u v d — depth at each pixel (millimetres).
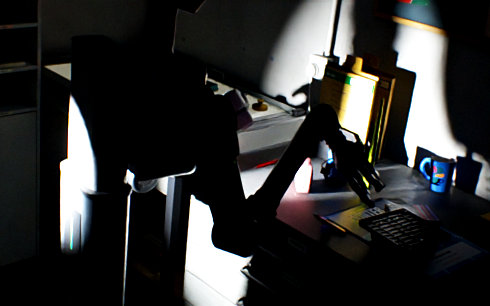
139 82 1779
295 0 2951
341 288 2020
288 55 3034
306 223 2148
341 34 2808
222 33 3313
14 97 3083
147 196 3642
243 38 3216
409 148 2668
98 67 1695
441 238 1998
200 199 2442
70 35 3422
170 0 1793
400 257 2012
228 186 1790
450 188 2512
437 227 2050
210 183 1796
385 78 2574
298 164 2064
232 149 1749
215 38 3354
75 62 1807
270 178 2022
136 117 1817
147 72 1750
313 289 2118
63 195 1954
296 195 2323
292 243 2149
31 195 3137
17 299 3084
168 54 1853
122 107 1752
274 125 2842
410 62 2599
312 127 2065
